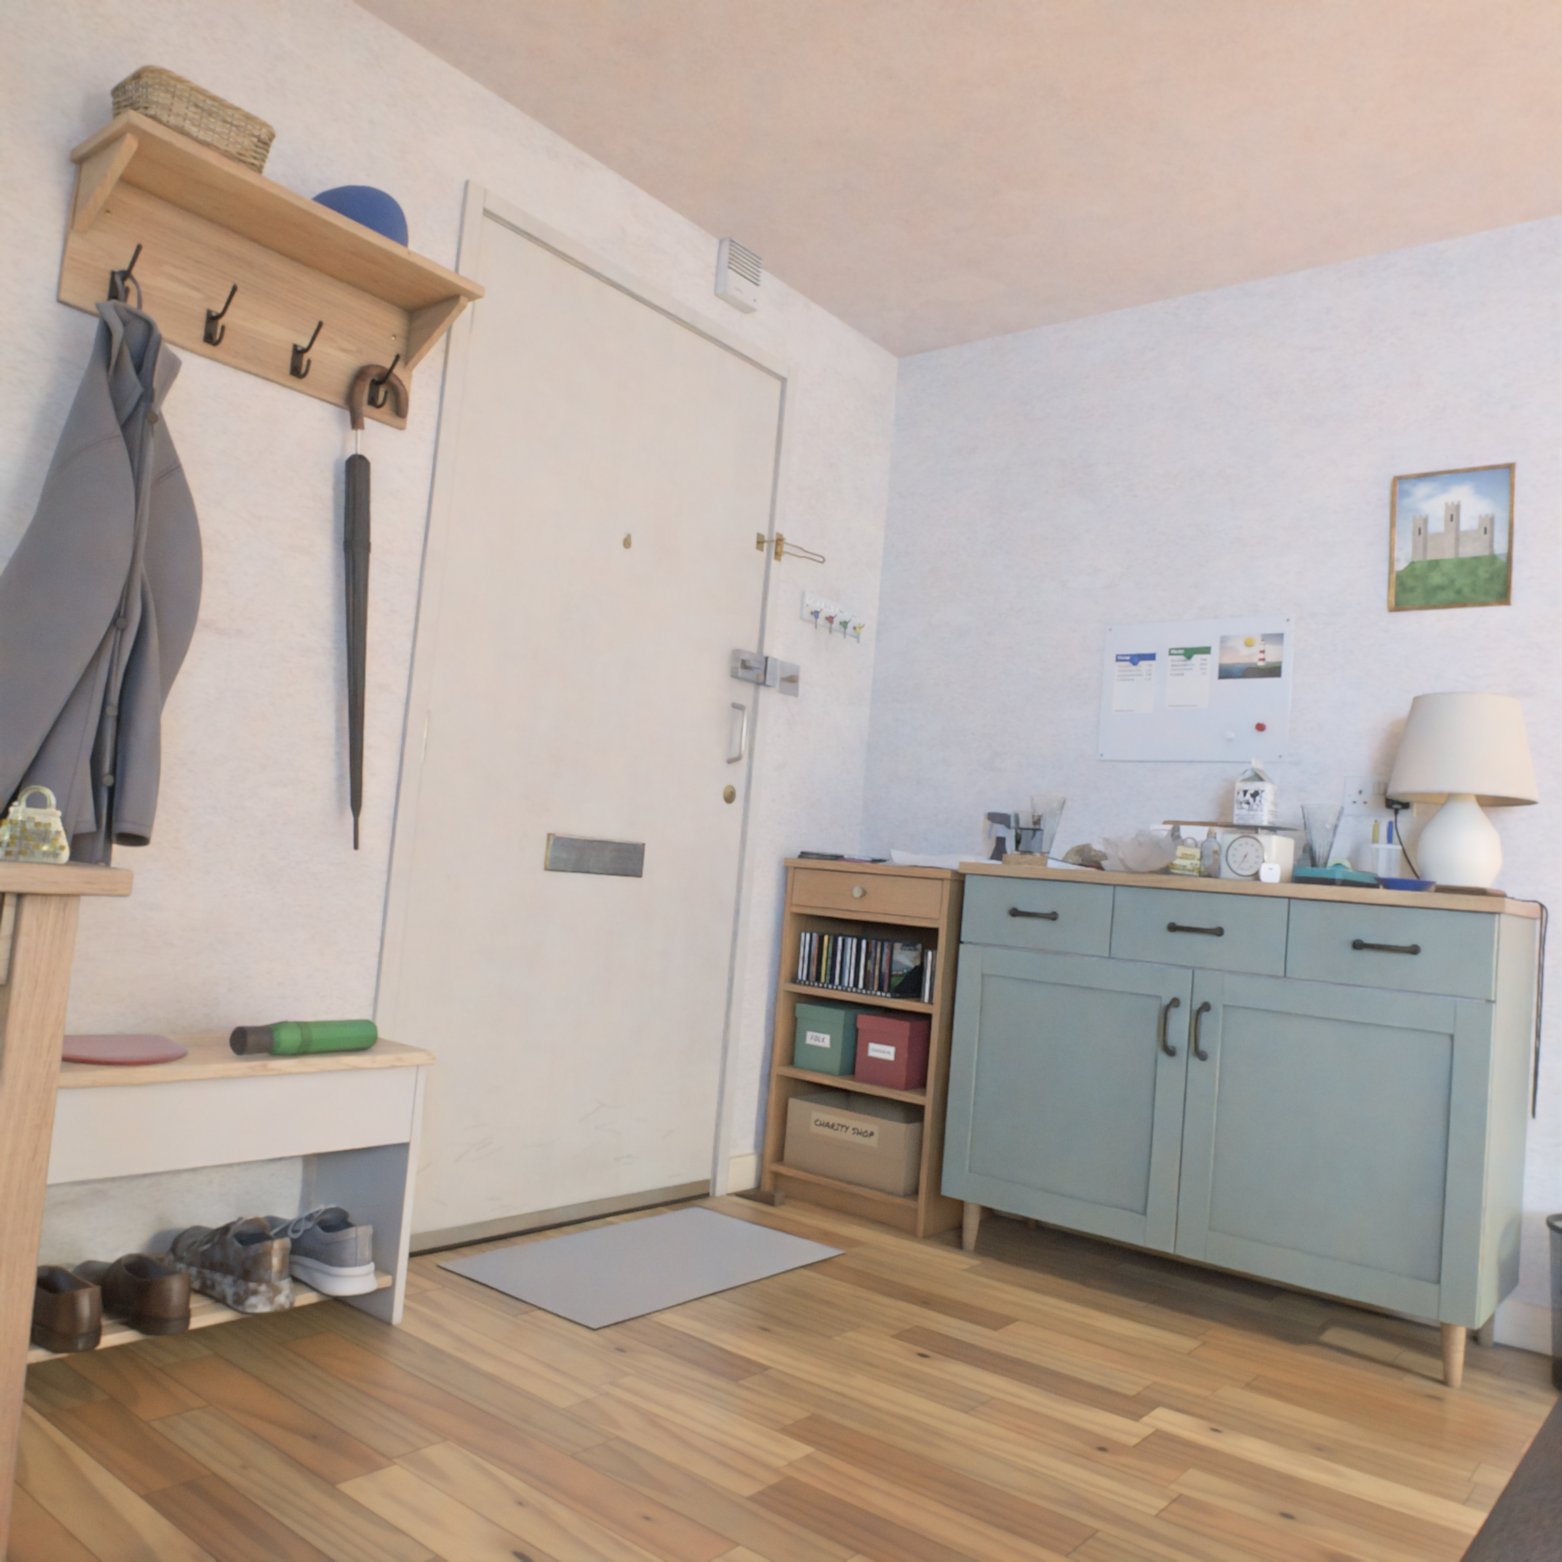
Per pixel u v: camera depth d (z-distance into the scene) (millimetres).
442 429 2460
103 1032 2005
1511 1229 2395
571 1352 2054
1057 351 3360
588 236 2758
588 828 2796
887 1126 3028
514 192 2600
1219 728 2970
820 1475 1700
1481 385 2704
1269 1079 2430
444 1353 2002
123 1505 1462
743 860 3186
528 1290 2316
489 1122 2601
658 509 2942
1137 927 2619
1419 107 2337
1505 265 2699
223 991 2158
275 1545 1410
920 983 3149
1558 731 2544
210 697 2131
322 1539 1432
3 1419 1230
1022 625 3335
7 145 1867
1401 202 2654
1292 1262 2358
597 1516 1541
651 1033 2960
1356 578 2823
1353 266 2901
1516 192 2576
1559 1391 2233
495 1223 2610
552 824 2716
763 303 3216
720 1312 2304
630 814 2893
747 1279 2496
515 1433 1745
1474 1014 2218
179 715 2091
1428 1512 1728
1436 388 2760
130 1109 1764
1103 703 3159
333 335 2271
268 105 2183
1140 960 2607
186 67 2070
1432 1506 1748
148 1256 1880
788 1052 3263
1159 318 3188
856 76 2402
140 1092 1774
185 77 2070
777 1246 2730
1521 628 2606
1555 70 2198
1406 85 2279
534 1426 1772
